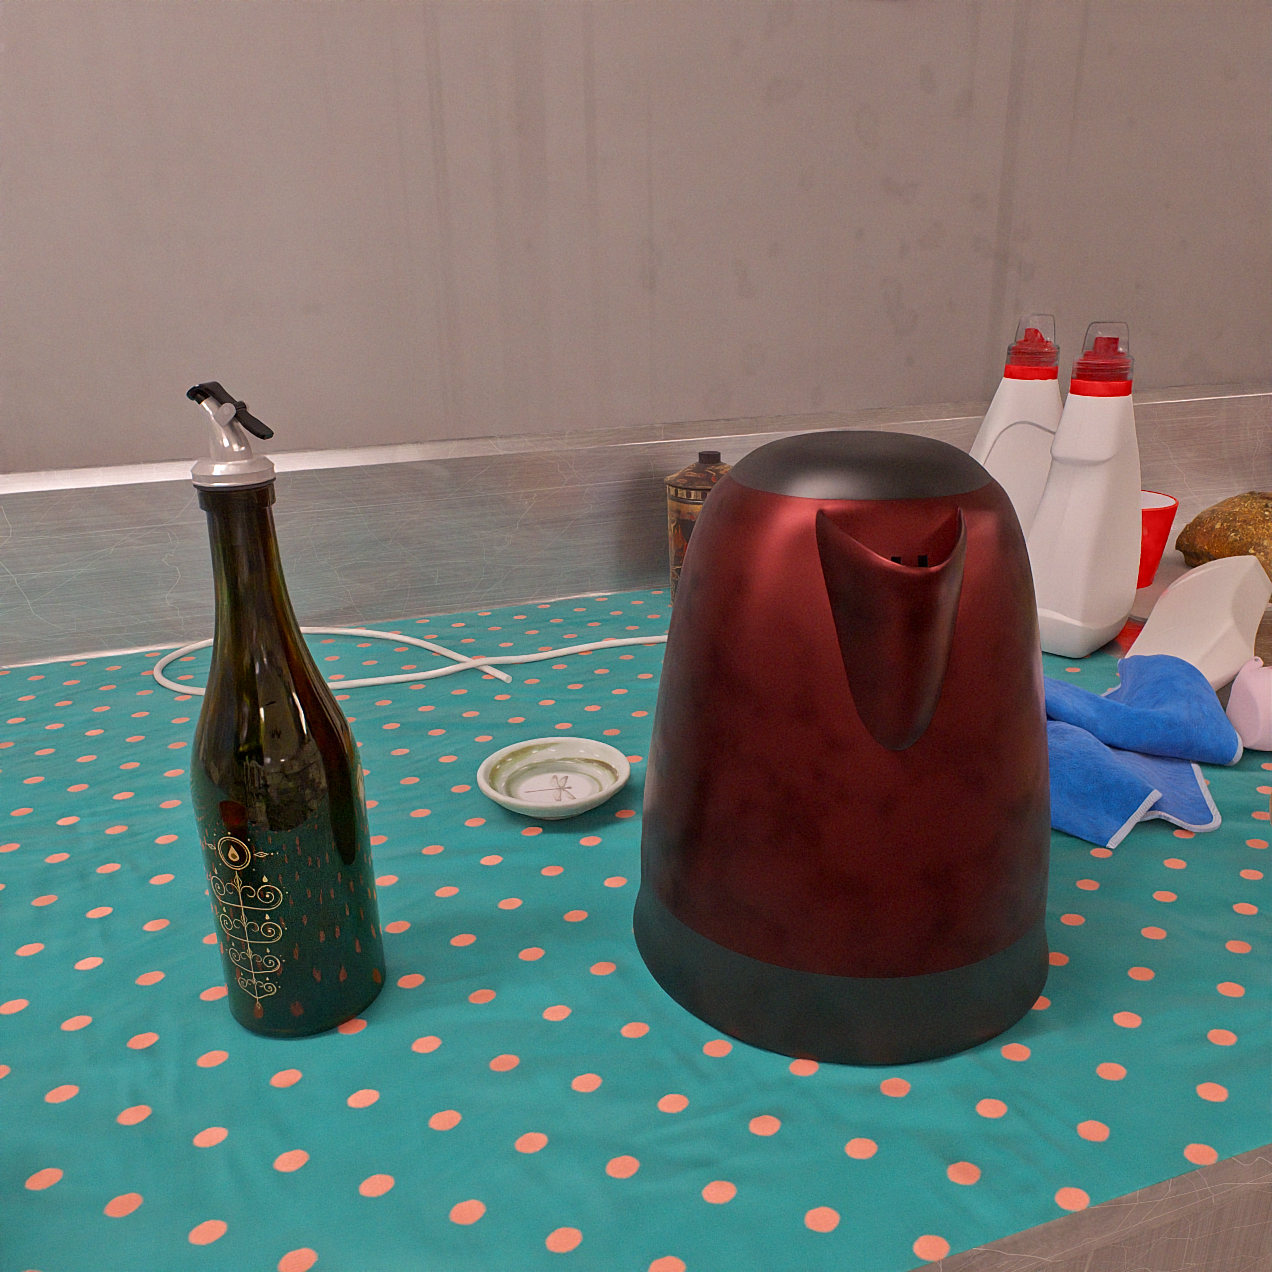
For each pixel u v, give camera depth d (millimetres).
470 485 1030
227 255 927
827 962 451
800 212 1082
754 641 439
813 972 454
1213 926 551
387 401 1008
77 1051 481
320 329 970
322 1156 422
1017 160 1142
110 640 968
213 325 940
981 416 1194
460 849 637
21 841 656
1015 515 458
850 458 442
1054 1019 487
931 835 436
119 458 949
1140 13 1135
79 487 920
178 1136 433
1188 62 1172
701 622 462
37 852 644
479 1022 493
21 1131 437
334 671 915
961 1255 388
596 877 606
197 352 943
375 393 1003
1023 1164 411
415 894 593
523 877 607
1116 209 1200
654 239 1042
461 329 1010
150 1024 497
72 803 701
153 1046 483
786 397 1141
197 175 901
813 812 437
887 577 391
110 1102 451
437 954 542
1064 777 653
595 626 1011
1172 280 1254
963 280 1166
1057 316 1219
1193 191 1226
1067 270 1204
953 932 450
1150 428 1276
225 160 904
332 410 995
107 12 846
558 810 642
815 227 1092
